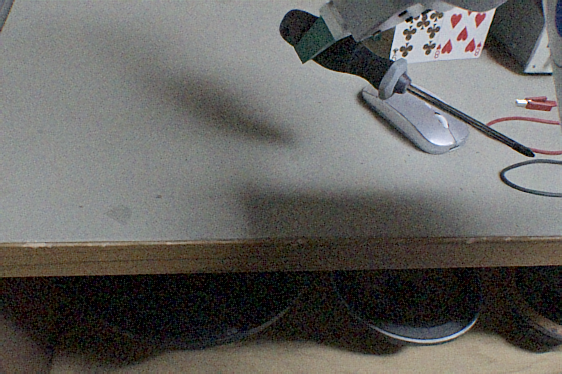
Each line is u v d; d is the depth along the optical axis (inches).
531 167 21.10
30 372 25.76
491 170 20.70
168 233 16.78
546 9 9.66
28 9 25.28
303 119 21.65
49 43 23.47
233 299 28.46
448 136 20.80
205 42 24.95
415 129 20.82
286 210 18.03
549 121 23.25
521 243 18.47
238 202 18.04
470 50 26.34
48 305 29.55
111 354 30.90
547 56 25.26
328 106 22.47
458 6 13.41
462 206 19.11
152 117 20.69
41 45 23.30
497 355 33.64
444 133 20.81
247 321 26.78
